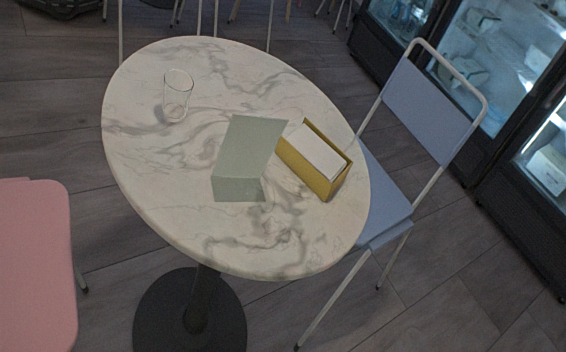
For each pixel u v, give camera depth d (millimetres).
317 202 769
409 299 1753
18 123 1560
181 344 1230
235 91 903
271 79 996
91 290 1261
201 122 790
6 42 1819
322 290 1604
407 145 2616
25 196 860
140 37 2246
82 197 1460
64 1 2011
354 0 3877
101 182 1532
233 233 645
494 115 2467
